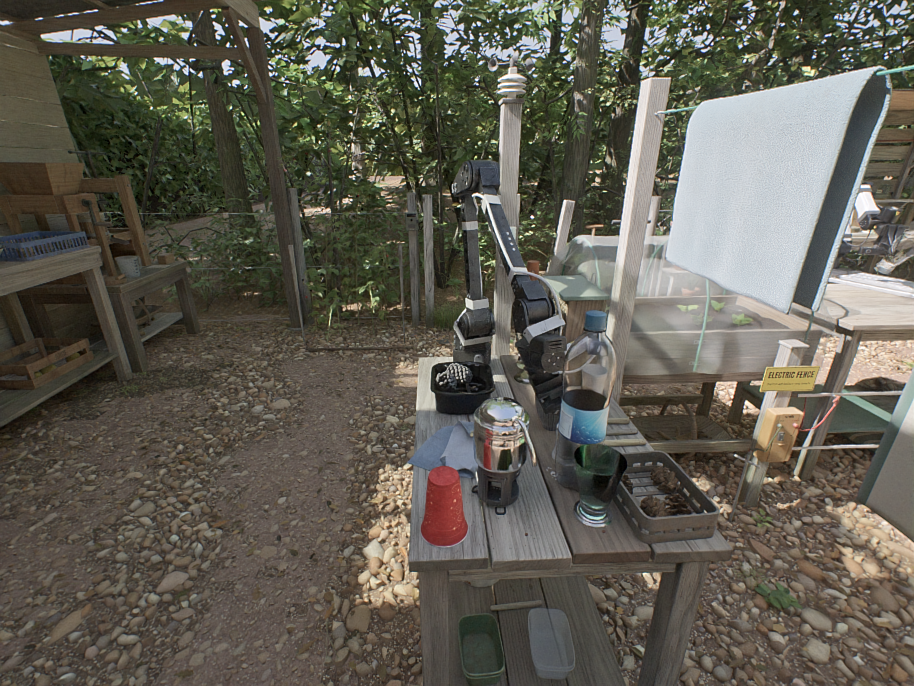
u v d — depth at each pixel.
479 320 1.222
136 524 1.788
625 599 1.458
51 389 2.386
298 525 1.752
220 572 1.562
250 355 3.294
